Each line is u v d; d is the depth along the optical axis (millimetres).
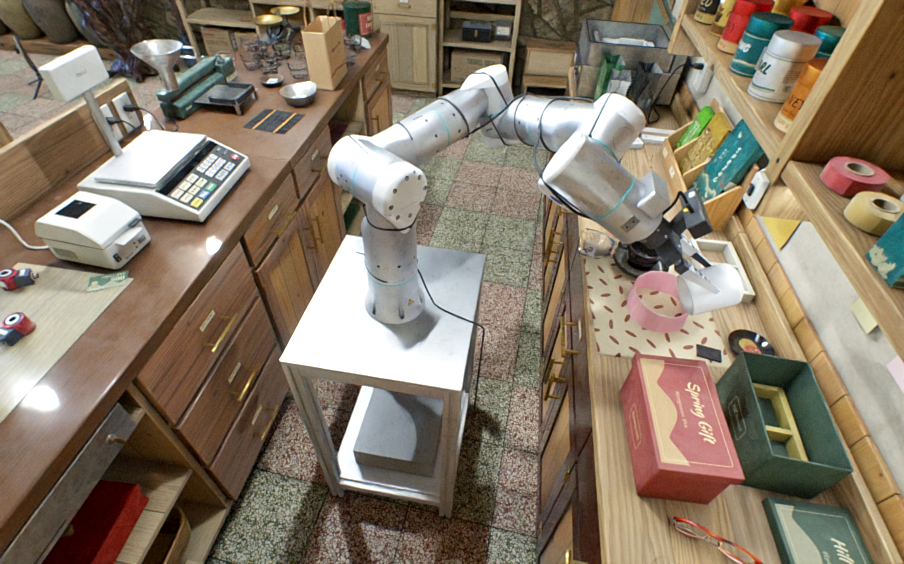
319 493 1677
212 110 1837
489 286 2460
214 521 1498
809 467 769
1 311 1075
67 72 1177
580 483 1003
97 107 1279
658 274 1176
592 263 1272
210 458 1353
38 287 1132
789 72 916
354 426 1707
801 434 889
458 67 3984
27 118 3574
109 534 1109
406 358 1095
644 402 830
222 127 1742
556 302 1773
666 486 791
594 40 2054
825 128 747
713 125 1465
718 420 806
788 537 768
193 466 1309
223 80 1968
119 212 1178
